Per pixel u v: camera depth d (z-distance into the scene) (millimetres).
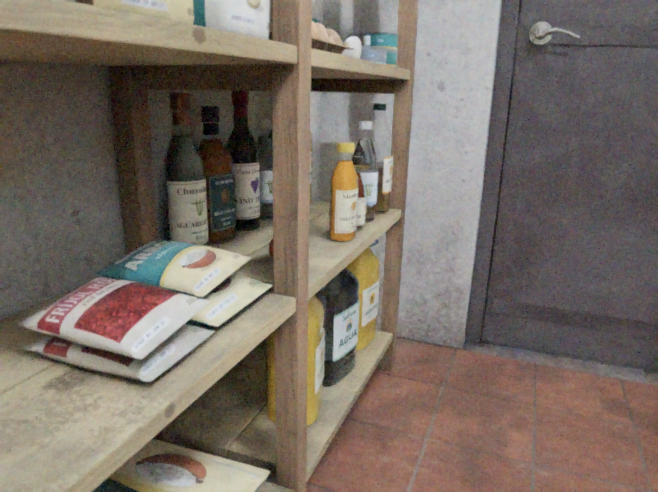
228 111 1129
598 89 1378
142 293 580
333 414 1099
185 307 580
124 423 470
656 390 1438
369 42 1188
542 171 1491
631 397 1404
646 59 1316
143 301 565
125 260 711
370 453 1171
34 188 698
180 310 572
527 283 1597
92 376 545
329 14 1525
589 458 1160
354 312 1213
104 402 500
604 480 1093
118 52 488
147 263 692
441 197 1555
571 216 1495
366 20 1491
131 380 540
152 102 898
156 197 944
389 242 1410
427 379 1484
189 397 537
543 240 1544
